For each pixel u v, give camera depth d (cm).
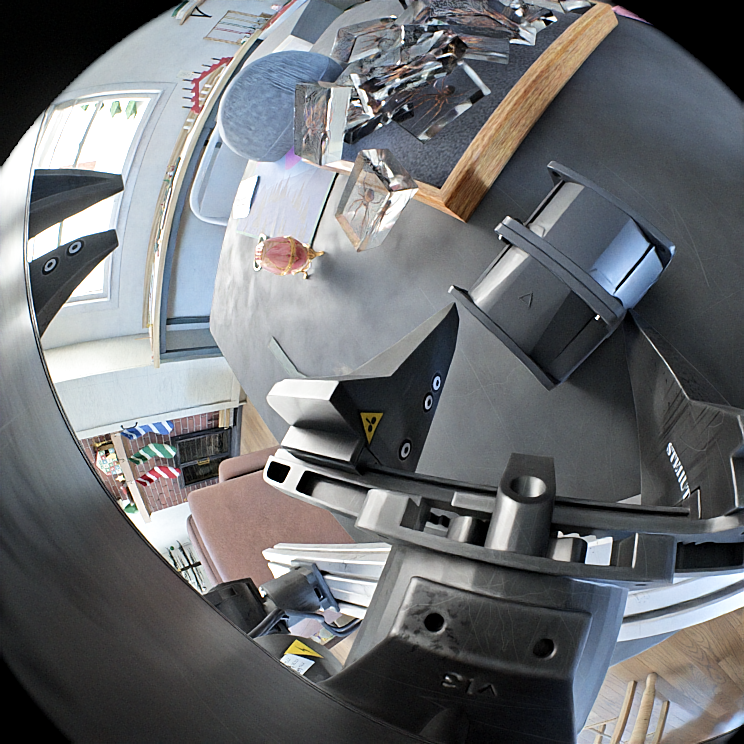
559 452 14.9
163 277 110.5
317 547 33.6
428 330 10.2
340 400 7.0
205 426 231.5
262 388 37.8
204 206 47.7
